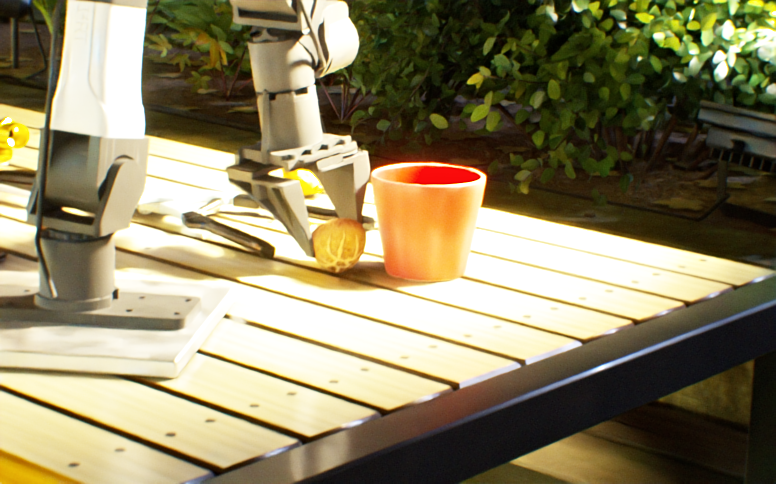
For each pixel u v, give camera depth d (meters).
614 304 1.612
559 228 1.896
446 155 2.813
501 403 1.337
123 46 1.452
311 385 1.371
